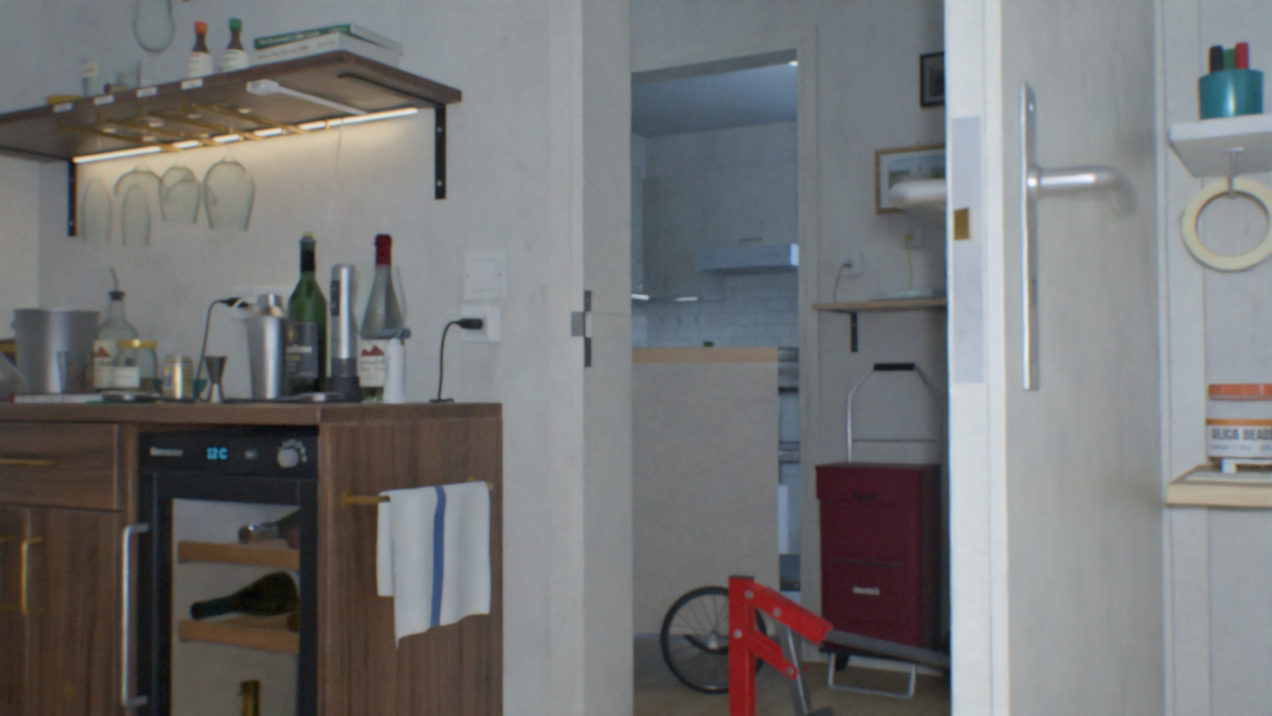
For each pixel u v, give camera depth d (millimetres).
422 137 2289
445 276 2255
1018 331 853
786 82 6261
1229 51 1550
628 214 2234
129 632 1946
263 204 2489
